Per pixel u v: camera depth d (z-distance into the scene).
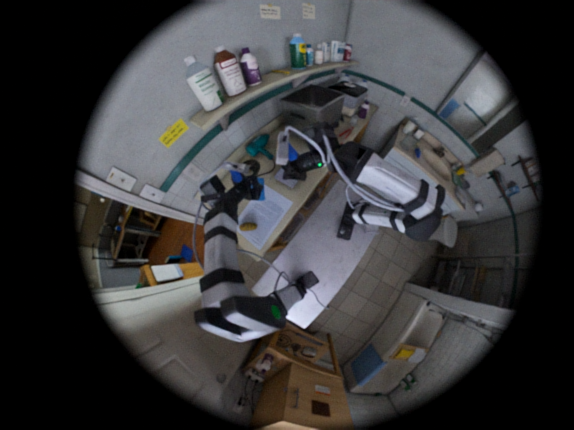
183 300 0.561
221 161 0.586
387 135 1.185
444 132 0.661
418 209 0.178
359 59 0.622
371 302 1.117
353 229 0.557
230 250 0.185
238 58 0.261
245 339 0.109
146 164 0.224
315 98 0.667
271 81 0.356
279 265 0.502
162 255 1.205
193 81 0.167
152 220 1.198
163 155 0.278
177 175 0.377
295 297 0.303
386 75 0.631
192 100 0.258
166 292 0.494
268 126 0.710
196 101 0.274
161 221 1.412
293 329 0.864
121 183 0.143
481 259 0.585
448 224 0.986
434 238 1.177
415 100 0.649
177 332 0.286
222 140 0.511
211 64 0.207
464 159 0.645
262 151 0.644
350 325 1.021
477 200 0.720
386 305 1.085
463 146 0.580
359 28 0.348
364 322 1.024
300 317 0.418
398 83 0.628
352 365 0.692
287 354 0.504
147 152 0.209
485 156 0.400
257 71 0.303
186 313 0.477
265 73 0.415
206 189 0.242
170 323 0.300
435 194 0.160
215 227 0.188
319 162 0.299
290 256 0.517
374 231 0.545
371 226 0.561
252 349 0.643
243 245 0.525
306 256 0.518
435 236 1.142
